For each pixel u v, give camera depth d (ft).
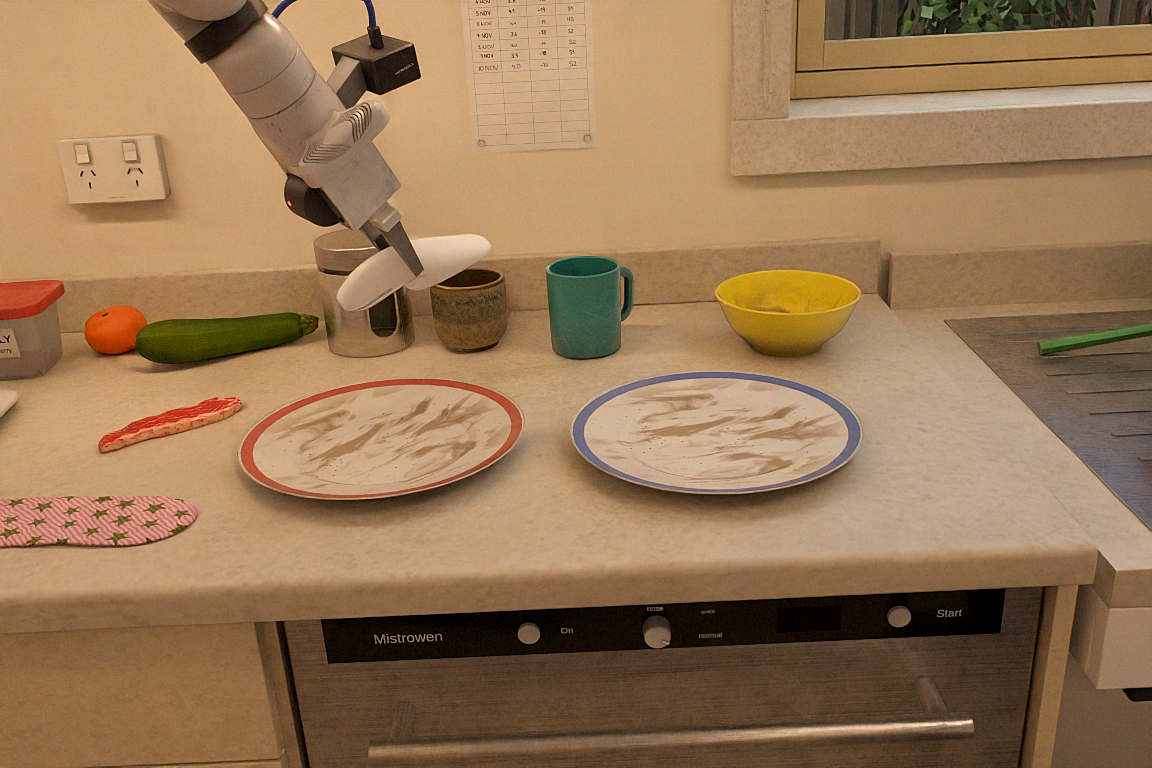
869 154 4.200
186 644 2.748
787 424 3.267
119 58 4.096
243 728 2.851
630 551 2.668
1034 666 2.873
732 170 4.231
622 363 3.835
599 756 2.702
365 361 3.977
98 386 3.874
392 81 3.064
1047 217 4.363
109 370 4.020
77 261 4.399
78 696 2.807
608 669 2.840
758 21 4.008
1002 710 2.903
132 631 2.731
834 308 3.640
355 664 2.827
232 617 2.640
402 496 2.992
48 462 3.306
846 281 3.918
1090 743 4.975
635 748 2.692
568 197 4.315
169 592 2.617
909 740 2.688
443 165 4.262
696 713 2.898
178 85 4.136
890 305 4.414
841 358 3.778
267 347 4.169
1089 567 2.605
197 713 2.831
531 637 2.780
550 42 4.081
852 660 2.836
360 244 3.907
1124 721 4.928
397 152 4.241
